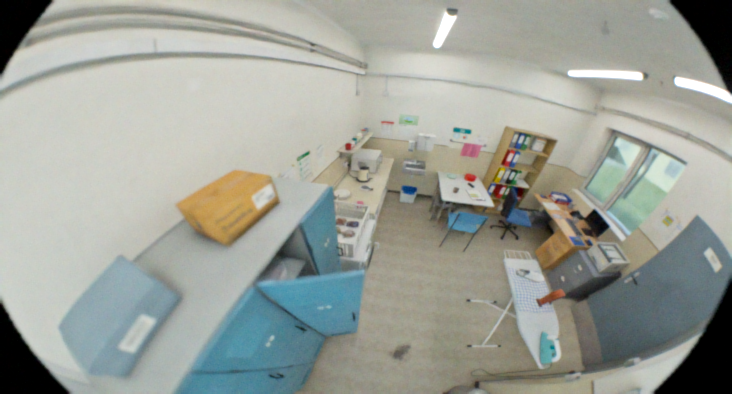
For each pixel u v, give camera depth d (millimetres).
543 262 2059
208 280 416
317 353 1181
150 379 123
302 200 786
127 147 378
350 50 1866
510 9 636
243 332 370
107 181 333
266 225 641
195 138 629
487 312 1626
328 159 2099
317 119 1630
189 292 369
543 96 1992
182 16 328
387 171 2923
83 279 222
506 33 1056
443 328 1524
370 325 1599
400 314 1710
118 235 371
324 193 844
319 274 958
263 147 1064
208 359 236
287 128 1246
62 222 194
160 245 493
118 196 373
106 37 159
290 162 1390
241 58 685
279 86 1026
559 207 2334
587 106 1806
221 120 728
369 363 1222
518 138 2351
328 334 1278
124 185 390
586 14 334
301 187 878
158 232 524
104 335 118
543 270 2027
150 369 146
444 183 2930
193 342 251
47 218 149
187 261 459
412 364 1195
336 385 1006
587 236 1708
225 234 514
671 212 636
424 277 2142
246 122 880
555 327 768
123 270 274
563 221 2027
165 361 182
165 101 455
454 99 2491
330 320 852
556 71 1697
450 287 1987
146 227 476
